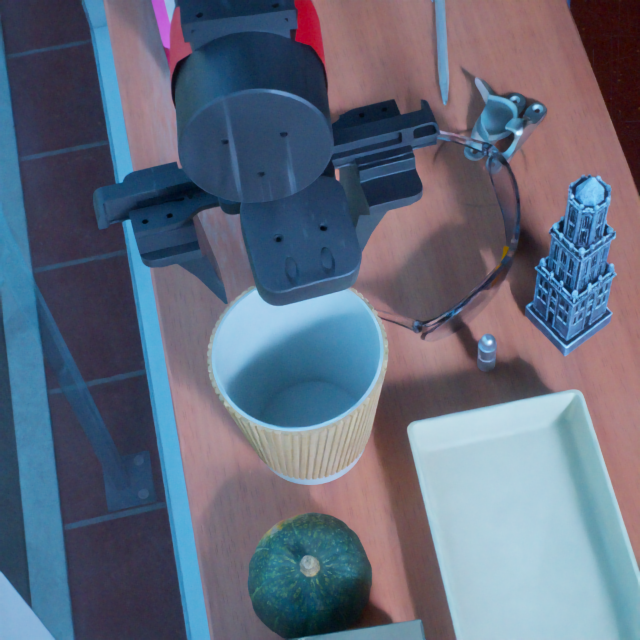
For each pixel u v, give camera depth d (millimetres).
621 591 822
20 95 2219
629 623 814
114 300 2029
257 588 802
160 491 1882
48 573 1833
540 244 944
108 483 1892
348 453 832
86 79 2227
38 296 2040
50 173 2144
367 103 1010
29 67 2245
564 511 849
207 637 1721
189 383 910
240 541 856
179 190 679
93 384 1966
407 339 916
